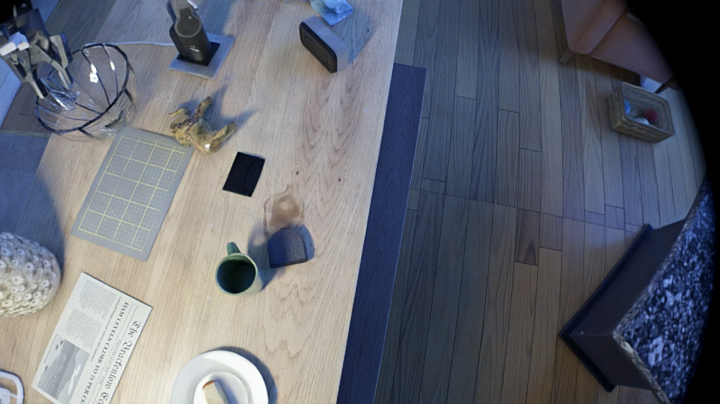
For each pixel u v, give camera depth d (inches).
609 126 63.57
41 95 24.37
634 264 53.77
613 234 58.65
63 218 30.37
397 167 43.55
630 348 27.98
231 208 30.04
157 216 29.94
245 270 28.51
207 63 32.95
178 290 28.58
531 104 64.91
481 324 56.05
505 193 60.93
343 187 30.17
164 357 27.39
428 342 55.70
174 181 30.63
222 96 32.61
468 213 60.32
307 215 29.70
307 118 31.78
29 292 24.75
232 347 27.44
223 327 27.81
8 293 22.92
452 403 53.47
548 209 60.05
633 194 60.25
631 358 28.68
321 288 28.28
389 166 43.61
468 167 62.22
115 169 31.12
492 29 69.28
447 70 67.01
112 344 27.49
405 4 71.21
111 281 28.91
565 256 58.07
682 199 59.75
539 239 58.95
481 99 65.34
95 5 74.96
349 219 29.51
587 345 51.13
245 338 27.57
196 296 28.43
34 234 30.13
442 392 53.90
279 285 28.43
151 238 29.51
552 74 66.47
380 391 54.25
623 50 55.89
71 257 29.50
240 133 31.64
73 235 29.82
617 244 58.22
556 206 60.13
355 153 30.85
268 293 28.31
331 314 27.79
